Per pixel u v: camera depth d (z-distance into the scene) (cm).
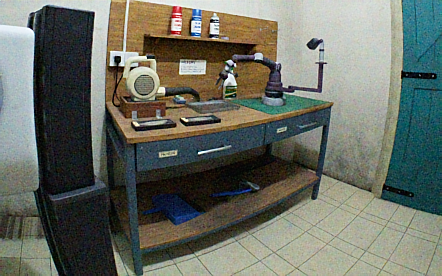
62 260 32.5
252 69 197.4
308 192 166.0
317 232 114.2
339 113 192.2
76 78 38.2
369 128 164.9
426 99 124.5
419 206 106.1
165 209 111.1
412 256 67.0
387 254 76.9
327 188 168.3
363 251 86.3
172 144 92.9
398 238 86.5
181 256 98.7
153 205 119.8
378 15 169.0
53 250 37.7
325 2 216.2
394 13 155.6
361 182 159.5
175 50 161.6
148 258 94.1
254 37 199.5
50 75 34.6
